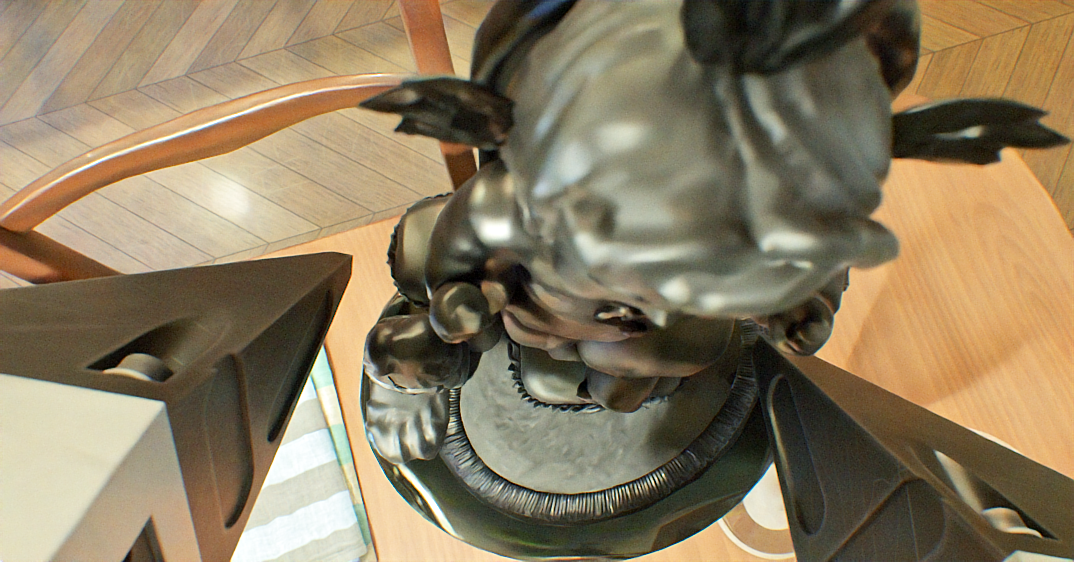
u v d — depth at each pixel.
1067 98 1.196
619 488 0.121
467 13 1.287
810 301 0.062
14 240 0.488
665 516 0.125
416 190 1.197
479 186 0.063
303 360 0.100
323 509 0.335
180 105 1.258
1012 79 1.210
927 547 0.072
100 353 0.063
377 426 0.122
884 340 0.356
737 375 0.124
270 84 1.263
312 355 0.103
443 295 0.064
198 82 1.270
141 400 0.054
